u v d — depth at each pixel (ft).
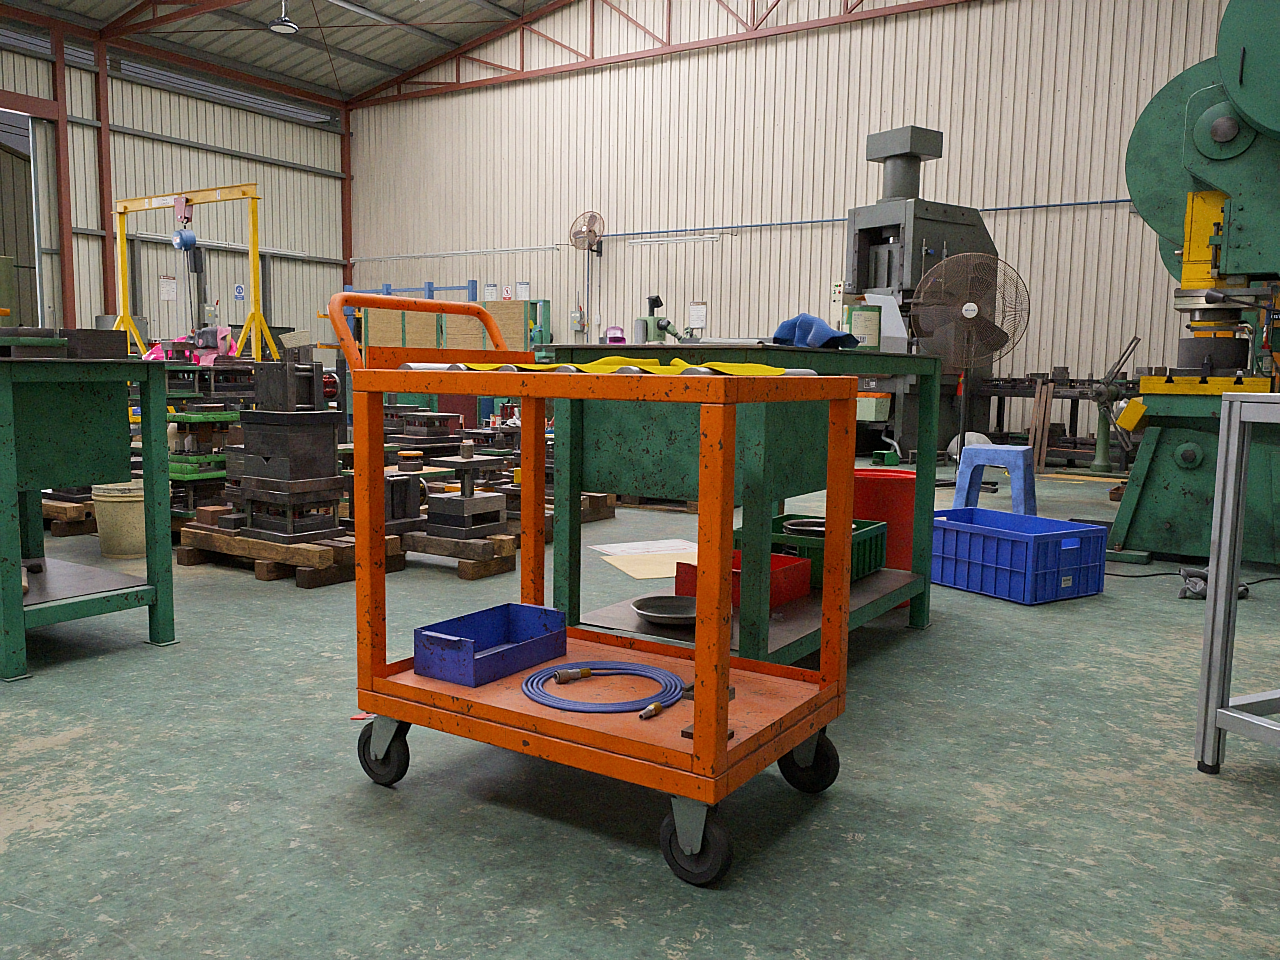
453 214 47.335
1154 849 5.785
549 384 5.373
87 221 40.187
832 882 5.358
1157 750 7.319
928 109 35.529
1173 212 15.694
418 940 4.758
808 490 8.374
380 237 49.944
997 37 34.069
